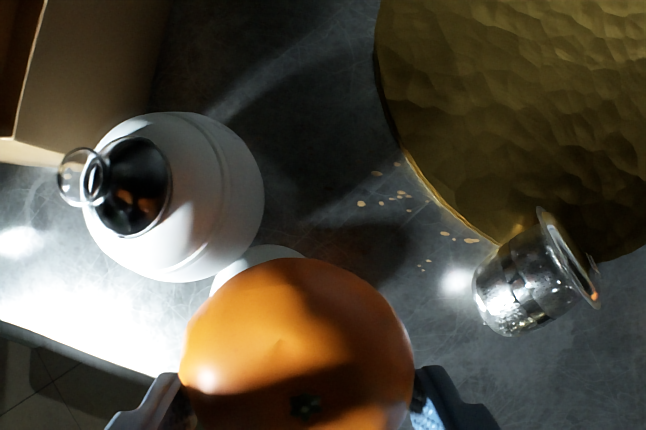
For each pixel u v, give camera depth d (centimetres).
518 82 22.0
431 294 22.4
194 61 24.4
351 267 22.8
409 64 22.5
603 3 21.9
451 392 9.8
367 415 8.7
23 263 24.6
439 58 22.4
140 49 22.1
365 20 23.7
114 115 20.8
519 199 21.6
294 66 23.9
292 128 23.6
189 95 24.3
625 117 21.3
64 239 24.4
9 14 25.5
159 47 24.4
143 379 114.3
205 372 8.9
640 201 20.9
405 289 22.5
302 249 23.1
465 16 22.5
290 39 24.0
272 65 24.0
